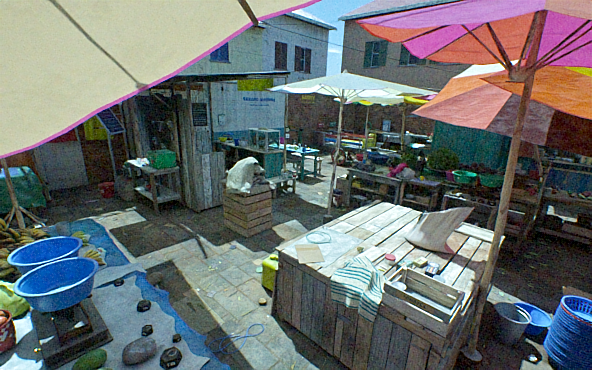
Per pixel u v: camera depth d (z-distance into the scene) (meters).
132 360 1.367
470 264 2.342
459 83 3.944
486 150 6.216
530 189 3.735
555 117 2.926
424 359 1.719
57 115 0.714
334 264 2.263
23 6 0.418
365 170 5.161
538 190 4.101
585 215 4.484
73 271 1.518
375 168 5.157
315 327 2.349
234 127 8.656
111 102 0.743
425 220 2.503
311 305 2.324
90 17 0.476
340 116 4.796
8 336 1.415
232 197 4.232
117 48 0.566
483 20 1.193
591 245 4.112
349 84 4.027
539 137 2.923
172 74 0.720
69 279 1.515
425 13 1.415
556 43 1.909
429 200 4.502
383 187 5.011
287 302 2.535
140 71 0.662
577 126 2.792
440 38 2.024
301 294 2.381
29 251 1.627
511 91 2.595
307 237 2.678
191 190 4.928
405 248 2.553
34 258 1.646
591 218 4.313
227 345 2.396
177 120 4.739
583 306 2.293
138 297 1.840
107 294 1.859
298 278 2.363
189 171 4.830
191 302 2.875
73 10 0.454
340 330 2.156
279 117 9.902
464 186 4.056
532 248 4.250
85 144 6.043
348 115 12.953
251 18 0.645
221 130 8.353
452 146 6.656
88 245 2.421
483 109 3.387
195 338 1.555
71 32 0.487
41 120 0.713
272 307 2.728
